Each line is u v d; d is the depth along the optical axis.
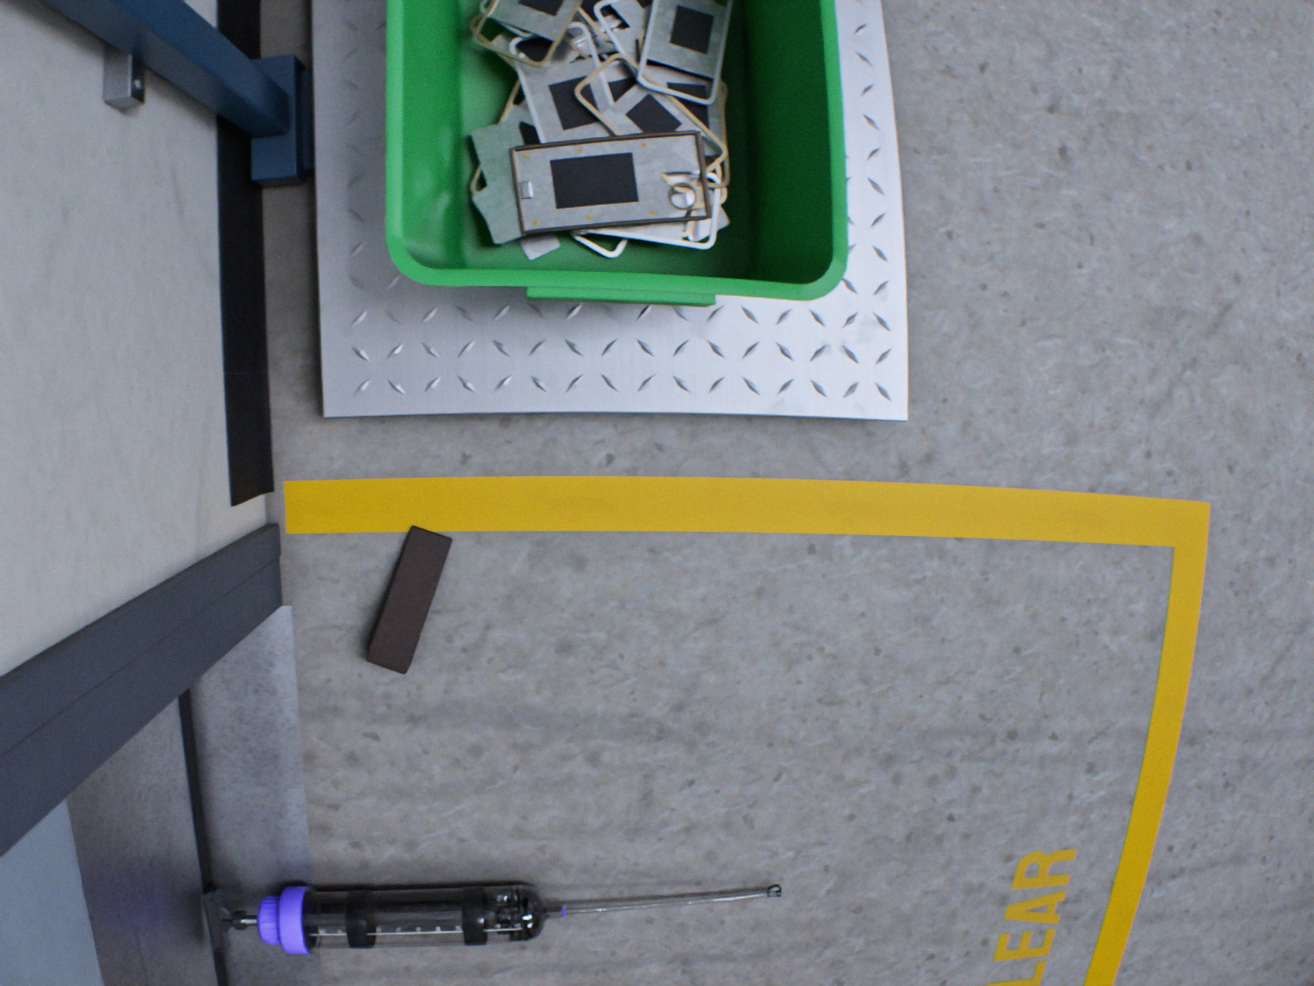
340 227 0.790
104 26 0.473
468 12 0.720
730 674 0.911
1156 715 0.849
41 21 0.452
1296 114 0.637
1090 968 0.934
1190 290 0.731
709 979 0.999
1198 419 0.764
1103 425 0.788
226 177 0.773
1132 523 0.806
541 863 0.989
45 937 0.682
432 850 1.002
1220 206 0.697
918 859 0.931
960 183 0.755
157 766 0.908
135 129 0.595
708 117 0.676
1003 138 0.733
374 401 0.826
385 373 0.819
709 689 0.918
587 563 0.904
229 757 1.001
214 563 0.758
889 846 0.932
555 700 0.942
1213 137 0.676
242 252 0.827
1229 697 0.828
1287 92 0.632
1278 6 0.599
